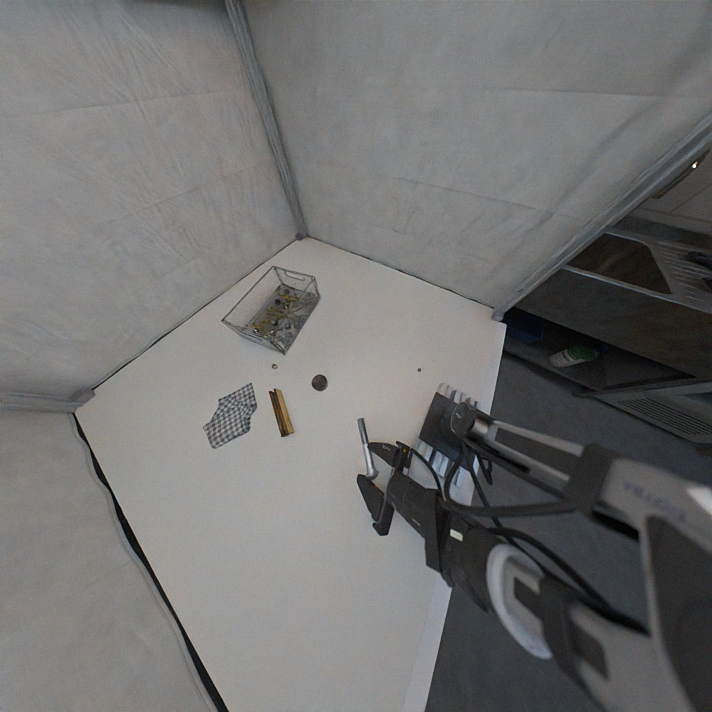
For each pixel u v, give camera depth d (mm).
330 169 595
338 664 261
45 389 433
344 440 429
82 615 237
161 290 546
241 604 294
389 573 311
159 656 247
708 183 695
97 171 361
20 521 268
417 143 425
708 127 222
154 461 409
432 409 431
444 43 302
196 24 378
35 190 317
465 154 395
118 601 266
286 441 430
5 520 260
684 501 85
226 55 437
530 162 350
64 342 425
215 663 262
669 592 69
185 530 345
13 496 288
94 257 409
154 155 414
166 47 363
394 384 502
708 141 228
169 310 585
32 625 211
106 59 317
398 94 379
